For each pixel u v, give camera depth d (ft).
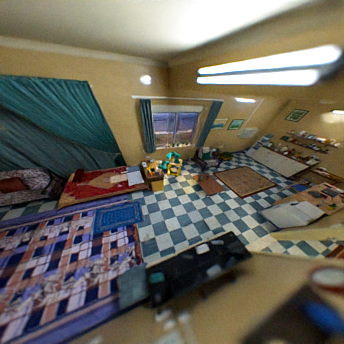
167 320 3.118
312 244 7.105
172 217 8.037
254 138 15.282
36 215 7.583
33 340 3.968
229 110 9.811
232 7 1.728
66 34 3.201
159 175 8.613
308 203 6.992
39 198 7.726
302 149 11.623
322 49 1.719
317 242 7.220
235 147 15.703
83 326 4.252
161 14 2.016
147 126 7.926
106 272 5.499
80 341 3.652
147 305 4.306
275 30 2.049
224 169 13.345
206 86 4.060
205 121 9.993
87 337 3.724
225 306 2.841
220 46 3.044
